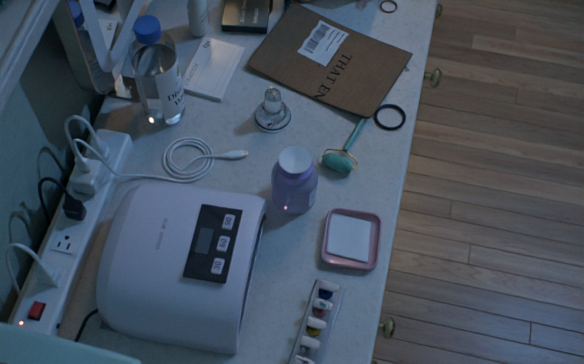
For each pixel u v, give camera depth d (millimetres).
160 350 905
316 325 889
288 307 932
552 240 1819
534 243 1815
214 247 869
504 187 1891
